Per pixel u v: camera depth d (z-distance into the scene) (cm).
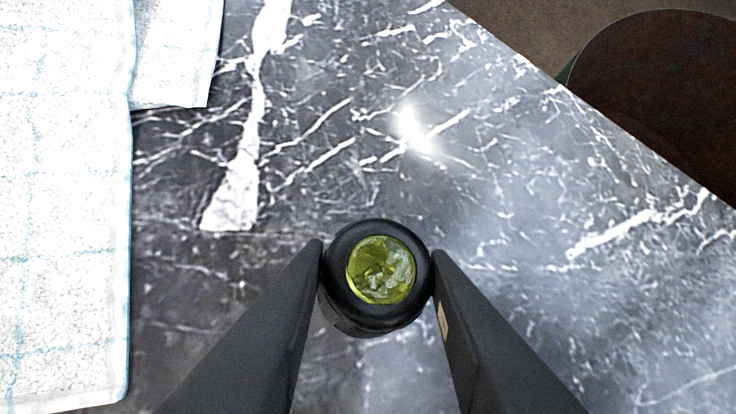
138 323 23.5
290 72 30.3
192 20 29.5
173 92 26.9
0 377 21.5
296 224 26.7
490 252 28.1
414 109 30.9
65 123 25.3
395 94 31.1
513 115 32.1
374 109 30.4
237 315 24.5
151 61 28.0
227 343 10.0
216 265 25.2
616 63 93.1
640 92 101.3
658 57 91.3
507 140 31.2
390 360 24.9
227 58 29.9
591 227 29.9
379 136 29.7
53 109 25.0
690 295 29.3
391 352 25.1
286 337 10.5
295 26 31.7
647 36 85.7
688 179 32.6
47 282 23.2
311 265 14.8
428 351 25.4
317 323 25.0
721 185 101.9
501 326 11.9
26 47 26.2
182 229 25.6
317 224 26.9
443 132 30.6
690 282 29.7
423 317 26.0
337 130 29.4
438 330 25.9
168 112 27.9
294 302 12.2
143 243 25.0
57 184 24.8
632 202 31.1
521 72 33.5
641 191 31.6
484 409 9.7
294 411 23.3
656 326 28.2
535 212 29.6
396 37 32.8
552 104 33.0
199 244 25.4
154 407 22.4
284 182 27.5
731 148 97.5
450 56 33.0
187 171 26.8
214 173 27.0
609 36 81.7
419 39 33.1
